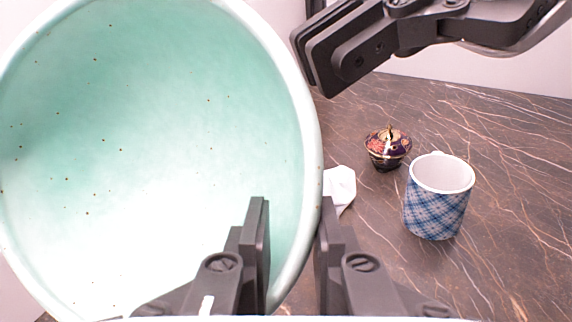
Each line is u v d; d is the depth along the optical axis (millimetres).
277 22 796
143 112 195
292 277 118
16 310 457
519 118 710
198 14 147
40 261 166
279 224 162
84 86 178
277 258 149
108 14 155
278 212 166
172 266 185
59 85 172
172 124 197
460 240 507
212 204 195
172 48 173
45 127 176
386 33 159
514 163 614
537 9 144
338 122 769
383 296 86
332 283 102
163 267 185
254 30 119
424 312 86
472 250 493
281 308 458
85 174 191
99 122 190
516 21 135
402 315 80
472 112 744
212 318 71
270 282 137
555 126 679
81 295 166
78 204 187
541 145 642
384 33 159
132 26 163
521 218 525
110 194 196
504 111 734
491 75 793
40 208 175
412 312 88
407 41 165
